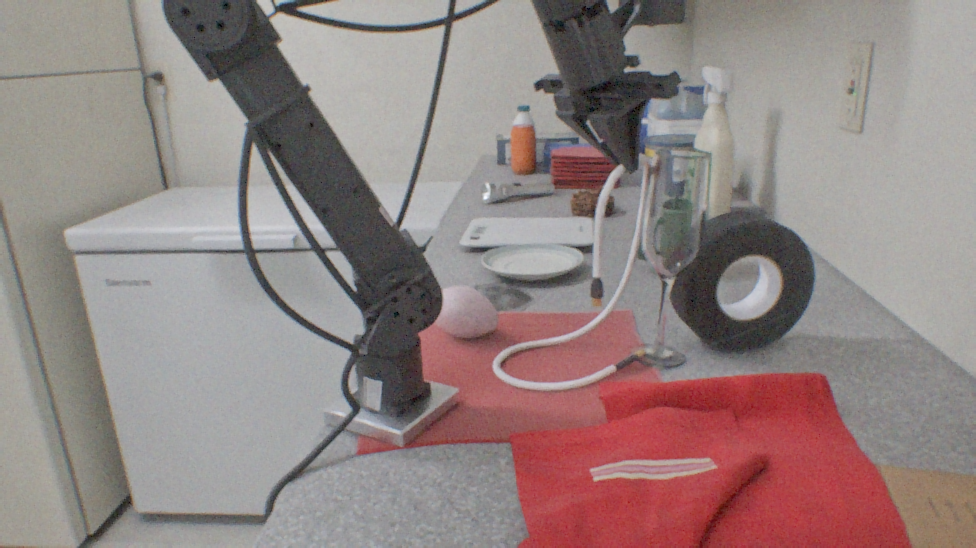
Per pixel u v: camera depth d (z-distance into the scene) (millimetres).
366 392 613
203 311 1703
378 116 2128
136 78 2064
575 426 613
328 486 545
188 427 1818
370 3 2023
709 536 465
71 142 1781
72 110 1786
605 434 593
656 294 923
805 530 467
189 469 1861
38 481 1724
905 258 810
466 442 595
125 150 2007
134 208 1865
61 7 1749
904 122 809
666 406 620
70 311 1771
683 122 1583
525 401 660
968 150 686
